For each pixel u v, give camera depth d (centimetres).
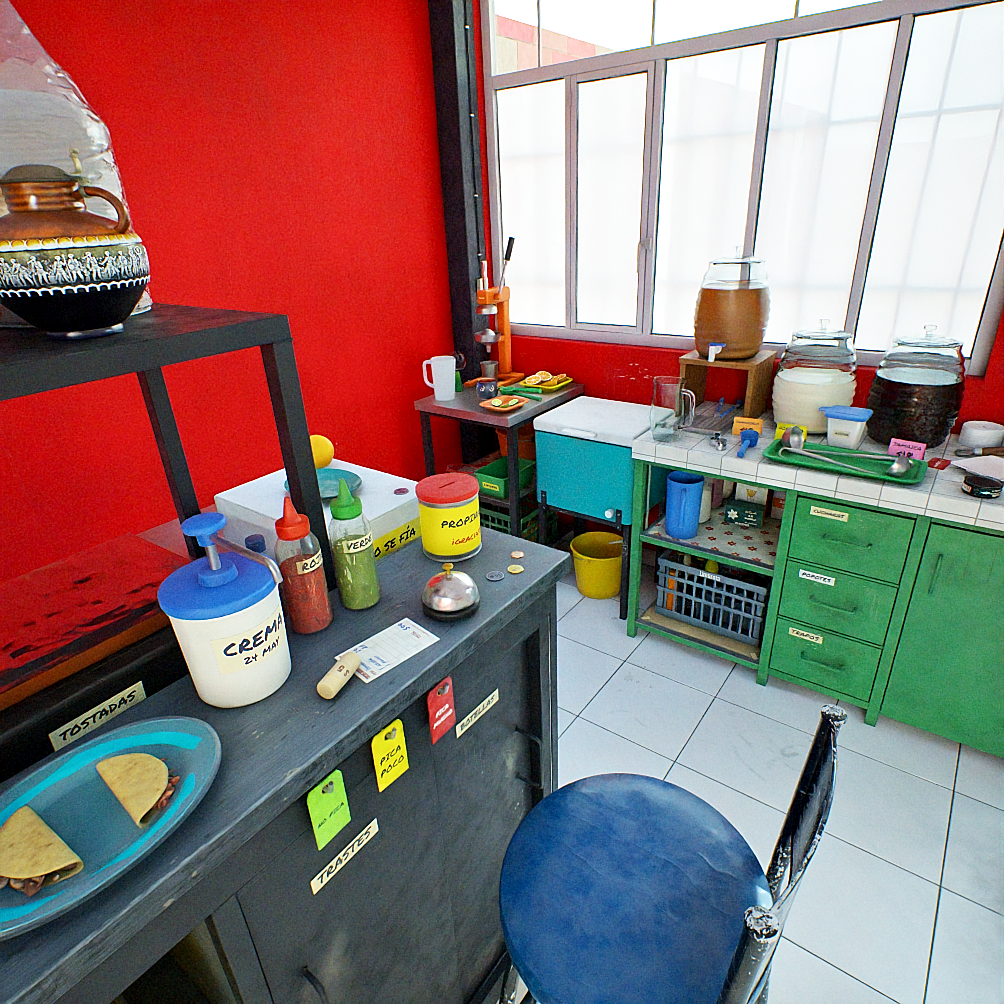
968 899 153.8
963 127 185.9
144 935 60.6
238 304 224.1
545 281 287.2
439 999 113.9
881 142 196.6
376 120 246.6
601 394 282.1
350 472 124.3
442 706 89.8
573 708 217.4
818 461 191.0
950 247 197.6
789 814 84.4
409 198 267.0
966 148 187.1
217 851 61.5
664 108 231.7
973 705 182.9
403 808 91.8
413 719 87.2
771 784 185.9
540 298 292.0
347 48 230.7
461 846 111.7
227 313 88.3
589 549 287.8
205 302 215.5
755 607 240.8
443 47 253.7
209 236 211.2
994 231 190.1
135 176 191.2
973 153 186.6
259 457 244.9
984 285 196.0
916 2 180.5
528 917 81.3
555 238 276.5
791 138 212.0
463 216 277.1
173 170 198.4
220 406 228.4
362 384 272.7
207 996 97.2
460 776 106.2
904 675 191.7
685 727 207.4
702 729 206.3
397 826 91.6
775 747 198.2
